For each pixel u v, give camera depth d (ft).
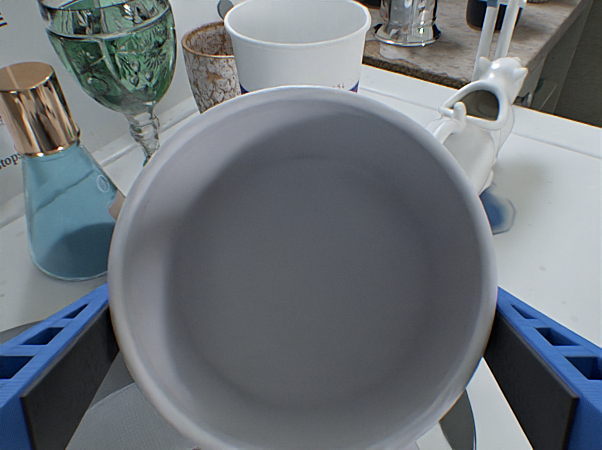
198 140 0.385
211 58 1.406
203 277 0.545
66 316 0.343
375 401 0.446
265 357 0.541
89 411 0.803
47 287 1.229
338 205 0.561
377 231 0.555
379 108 0.368
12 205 1.478
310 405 0.501
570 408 0.256
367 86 1.991
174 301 0.488
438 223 0.444
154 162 0.367
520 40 2.579
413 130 0.366
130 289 0.375
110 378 0.979
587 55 4.899
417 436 0.340
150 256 0.420
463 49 2.510
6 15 1.458
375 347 0.535
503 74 1.447
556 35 2.734
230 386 0.490
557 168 1.552
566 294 1.183
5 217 1.439
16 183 1.508
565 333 0.317
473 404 0.983
